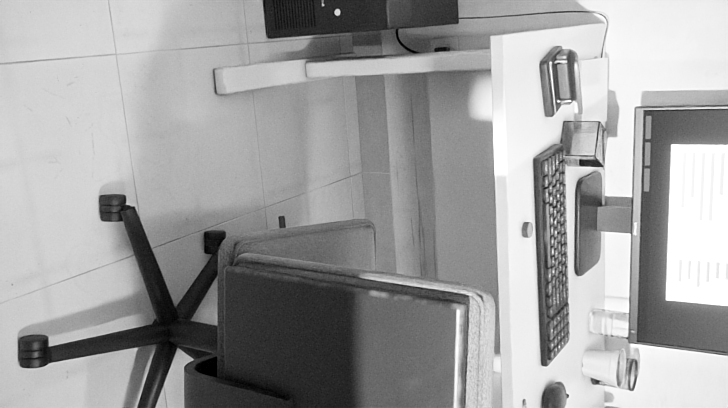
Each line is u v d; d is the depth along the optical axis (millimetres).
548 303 1523
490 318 873
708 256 1625
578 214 1692
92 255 1482
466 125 1901
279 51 1933
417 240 2252
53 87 1387
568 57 1468
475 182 1924
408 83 2147
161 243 1633
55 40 1385
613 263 1945
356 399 955
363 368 945
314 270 1025
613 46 1822
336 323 968
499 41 1288
